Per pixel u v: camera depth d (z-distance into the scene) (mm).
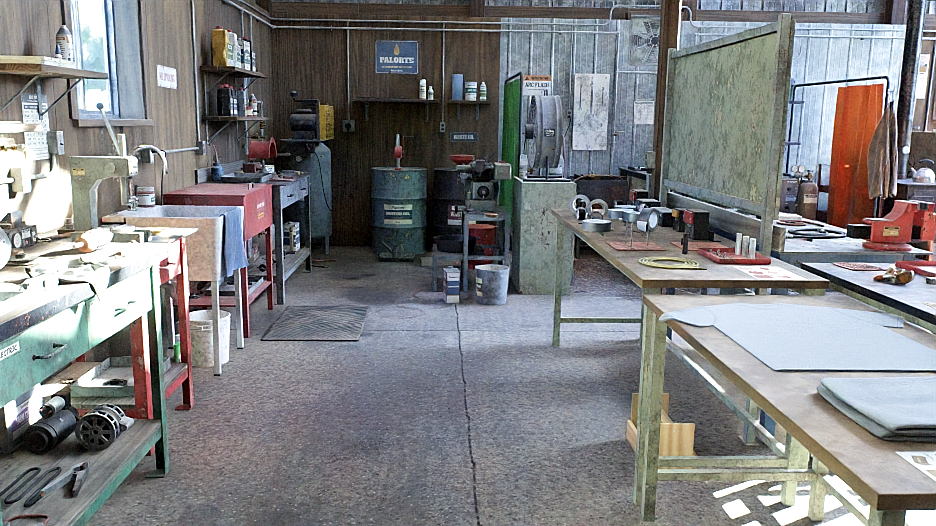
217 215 4570
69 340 2240
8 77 3155
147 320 2955
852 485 1310
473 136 8365
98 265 2376
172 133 5119
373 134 8332
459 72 8243
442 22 8121
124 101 4596
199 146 5625
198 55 5663
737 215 3653
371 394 3947
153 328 2962
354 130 8318
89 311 2367
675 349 4178
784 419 1566
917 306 2302
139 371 3131
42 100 3417
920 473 1307
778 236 3214
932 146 8046
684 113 4383
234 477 3017
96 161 3103
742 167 3546
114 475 2561
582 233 3739
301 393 3948
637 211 4419
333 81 8219
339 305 5821
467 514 2758
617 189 7843
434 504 2827
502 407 3793
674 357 4643
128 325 4409
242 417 3621
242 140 6966
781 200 7967
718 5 8390
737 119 3610
